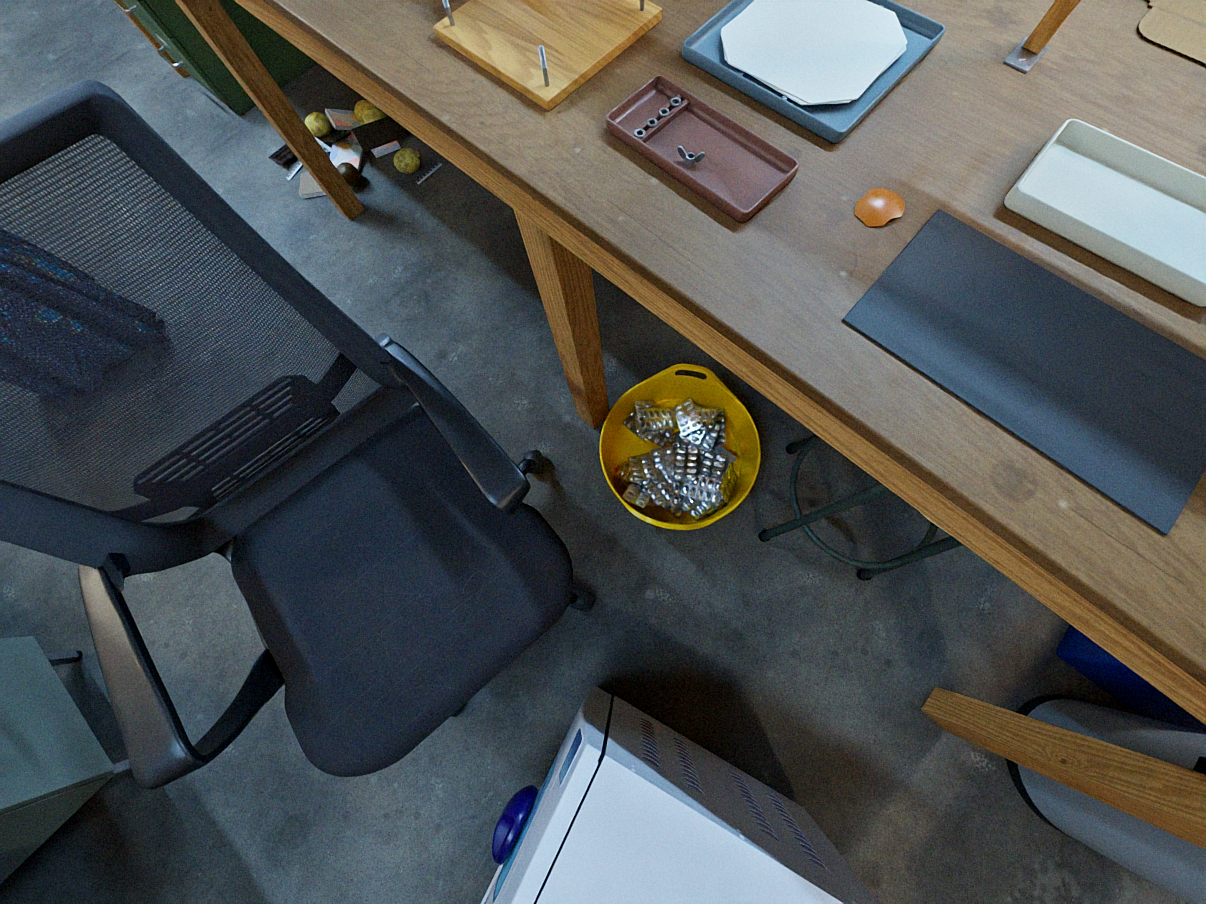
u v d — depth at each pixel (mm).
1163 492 357
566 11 541
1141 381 385
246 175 1683
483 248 1542
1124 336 398
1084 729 924
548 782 818
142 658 577
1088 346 397
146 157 442
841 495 1246
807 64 496
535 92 503
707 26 523
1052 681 1094
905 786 1043
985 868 993
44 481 555
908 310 414
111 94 399
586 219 463
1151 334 398
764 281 433
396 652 720
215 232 514
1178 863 724
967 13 530
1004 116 482
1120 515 356
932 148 473
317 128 1671
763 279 433
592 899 652
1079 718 954
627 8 538
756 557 1207
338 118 1675
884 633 1140
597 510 1261
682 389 1292
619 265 494
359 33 562
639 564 1213
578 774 702
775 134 487
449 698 741
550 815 698
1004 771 1044
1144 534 351
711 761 980
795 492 1026
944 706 1030
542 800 785
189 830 1073
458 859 1035
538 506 1270
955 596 1159
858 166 469
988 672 1105
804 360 407
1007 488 366
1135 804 634
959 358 398
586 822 679
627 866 661
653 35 540
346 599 744
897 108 491
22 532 554
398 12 571
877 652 1128
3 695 961
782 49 505
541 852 675
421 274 1520
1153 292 413
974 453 376
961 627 1137
